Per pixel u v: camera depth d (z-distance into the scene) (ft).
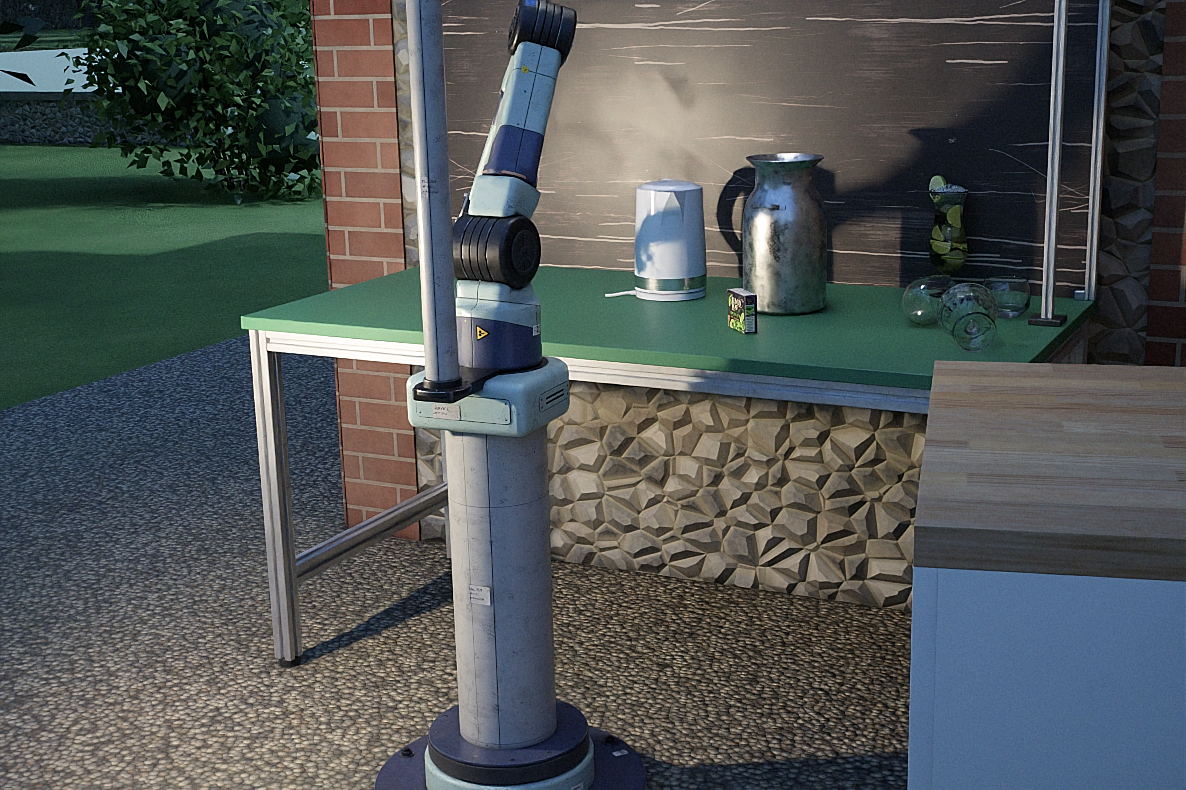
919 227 10.892
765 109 11.205
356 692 10.777
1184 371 6.219
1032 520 4.528
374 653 11.416
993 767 4.634
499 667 8.774
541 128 8.544
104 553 13.662
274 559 11.047
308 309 10.805
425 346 8.051
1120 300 10.755
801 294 10.137
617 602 12.261
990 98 10.477
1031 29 10.259
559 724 9.180
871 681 10.744
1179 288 10.546
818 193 10.180
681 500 12.578
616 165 11.837
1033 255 10.582
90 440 17.267
